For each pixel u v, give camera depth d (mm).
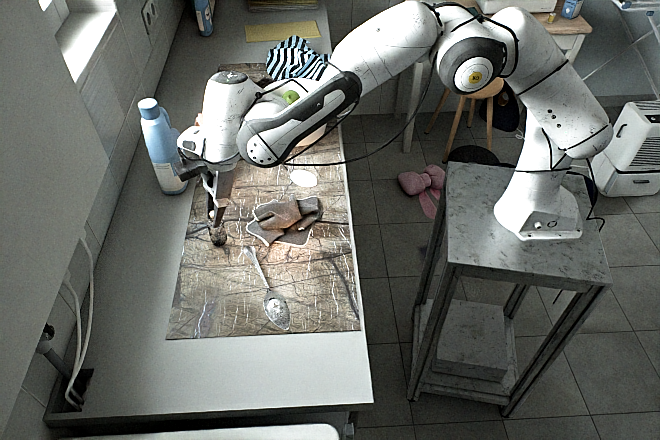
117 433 1016
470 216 1288
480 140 2909
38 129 351
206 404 920
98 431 1002
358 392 935
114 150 1295
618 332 2021
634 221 2451
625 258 2289
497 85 2502
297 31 1957
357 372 962
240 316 1049
